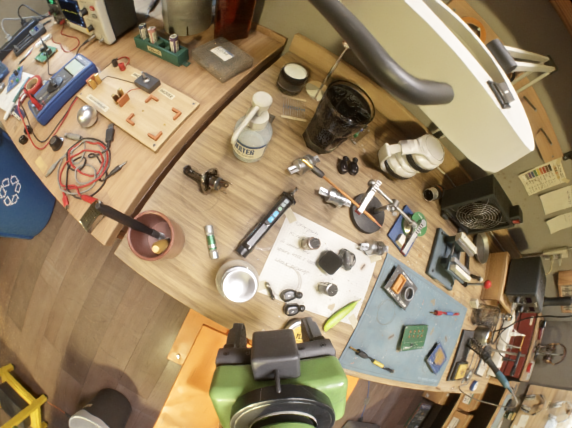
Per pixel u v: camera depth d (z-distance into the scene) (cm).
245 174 36.4
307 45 42.7
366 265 39.0
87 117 26.8
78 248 84.2
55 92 24.5
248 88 40.5
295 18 39.4
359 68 44.4
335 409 10.9
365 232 39.6
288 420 8.7
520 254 55.7
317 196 39.3
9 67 21.2
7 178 43.2
